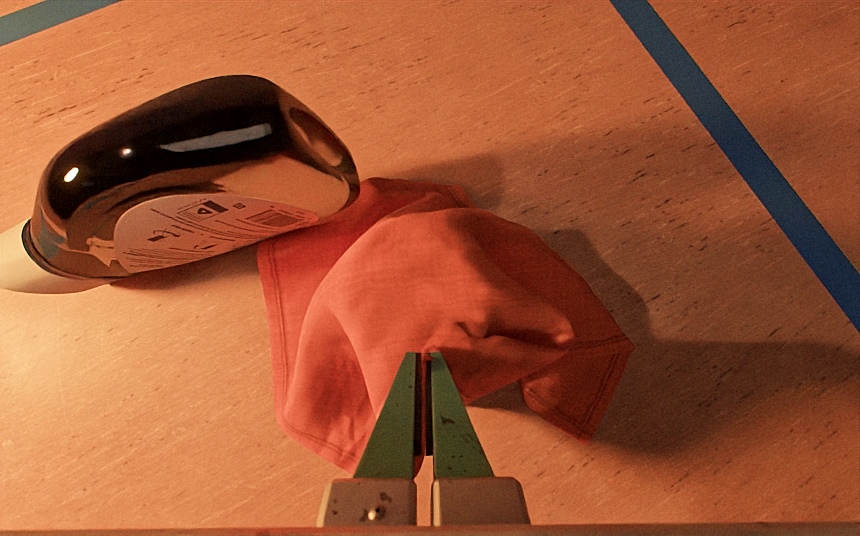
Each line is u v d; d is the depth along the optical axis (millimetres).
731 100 245
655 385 208
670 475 198
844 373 210
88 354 208
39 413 202
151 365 207
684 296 218
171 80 244
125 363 207
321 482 196
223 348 210
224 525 192
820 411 206
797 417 205
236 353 209
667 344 212
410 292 124
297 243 196
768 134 240
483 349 121
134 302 214
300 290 213
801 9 261
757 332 214
